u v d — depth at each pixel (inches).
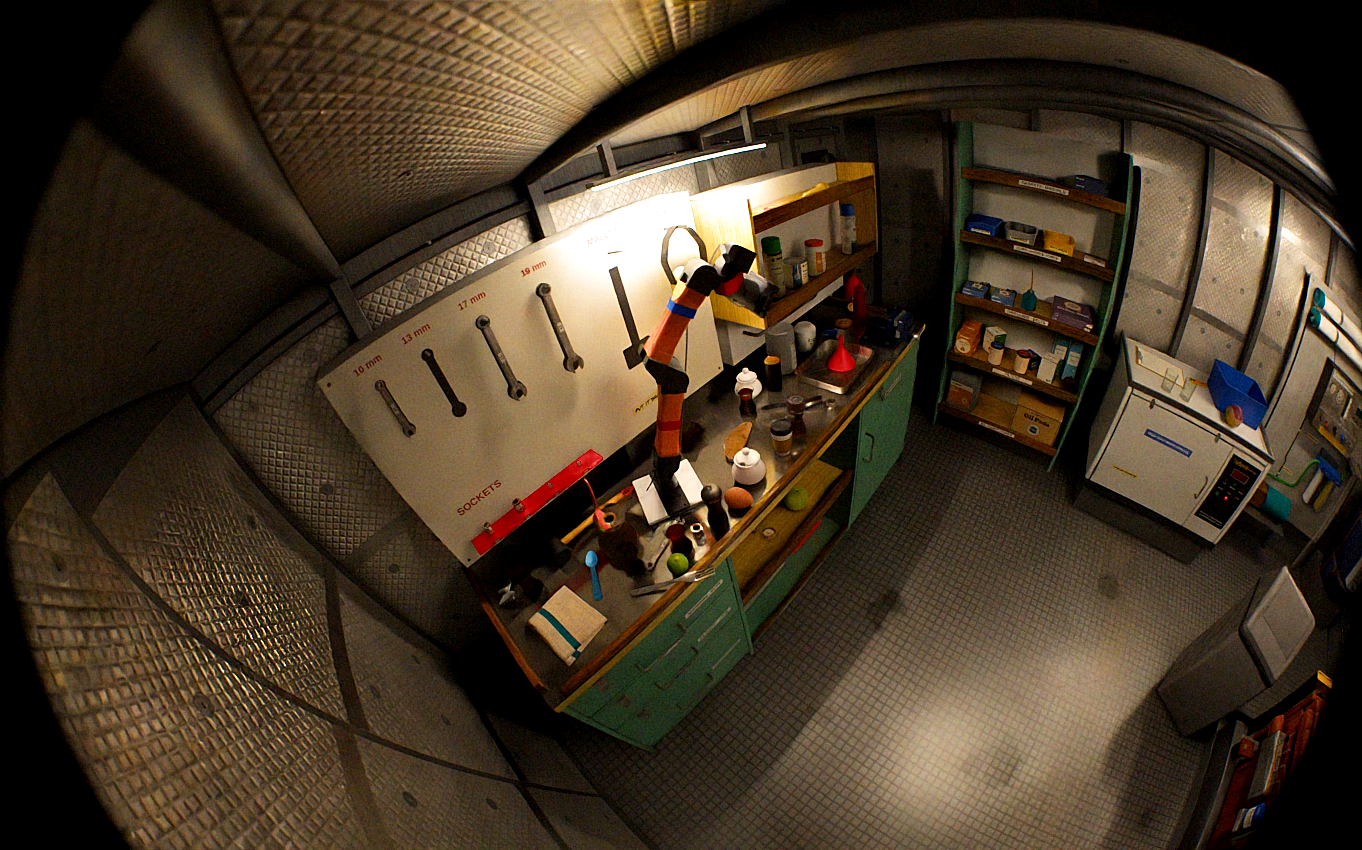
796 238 58.55
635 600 38.31
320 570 28.93
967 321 81.52
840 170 59.08
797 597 70.39
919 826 35.53
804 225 58.81
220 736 6.82
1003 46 14.22
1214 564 37.70
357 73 5.82
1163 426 40.87
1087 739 33.27
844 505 71.43
